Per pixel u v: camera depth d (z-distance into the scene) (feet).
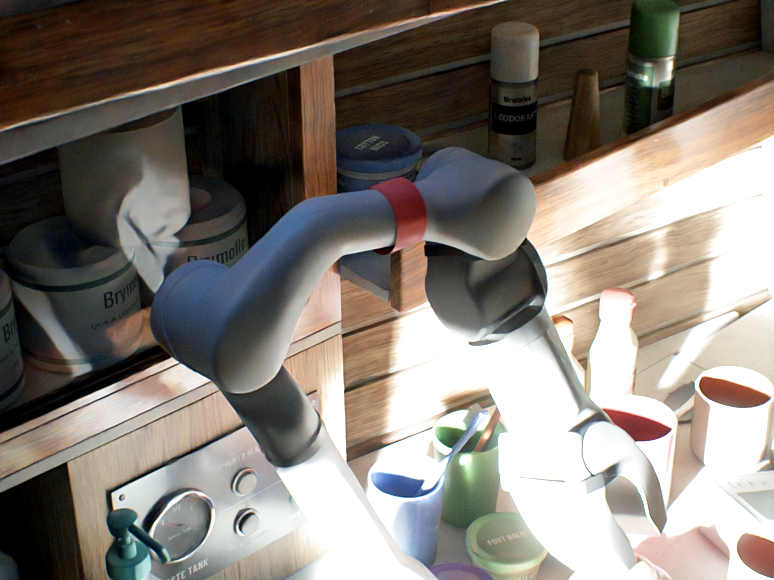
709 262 5.744
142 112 2.701
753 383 4.958
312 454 3.304
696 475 4.881
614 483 3.751
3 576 3.919
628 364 4.986
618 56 5.206
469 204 3.328
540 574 4.467
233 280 2.993
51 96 2.520
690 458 4.963
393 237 3.249
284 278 3.004
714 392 5.011
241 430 4.080
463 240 3.361
